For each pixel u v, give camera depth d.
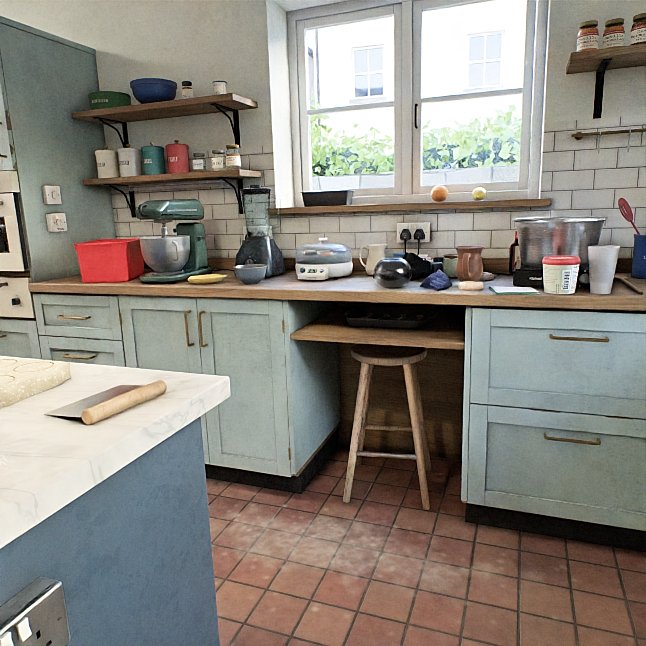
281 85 2.617
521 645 1.468
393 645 1.482
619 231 2.124
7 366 0.974
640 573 1.732
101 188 2.880
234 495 2.292
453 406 2.500
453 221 2.340
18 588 0.632
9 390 0.861
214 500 2.258
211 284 2.219
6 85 2.331
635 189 2.075
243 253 2.362
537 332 1.748
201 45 2.585
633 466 1.729
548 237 1.842
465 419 1.887
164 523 0.894
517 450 1.851
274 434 2.192
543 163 2.169
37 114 2.485
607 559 1.805
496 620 1.558
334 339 2.008
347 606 1.633
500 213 2.265
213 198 2.733
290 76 2.690
